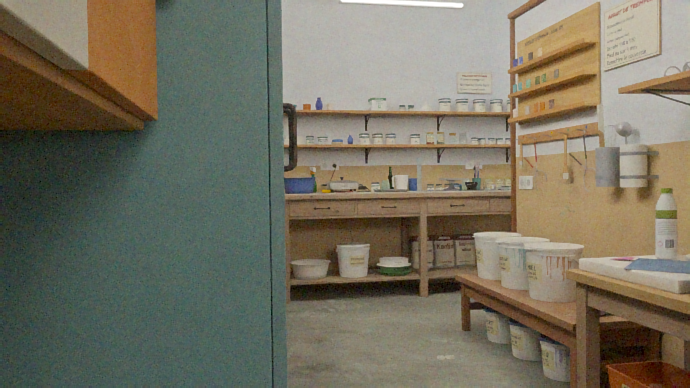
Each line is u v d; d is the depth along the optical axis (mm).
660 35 2411
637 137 2570
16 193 700
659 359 2456
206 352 746
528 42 3492
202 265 743
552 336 2550
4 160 696
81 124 637
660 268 1851
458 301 4441
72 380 716
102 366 722
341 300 4536
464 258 5104
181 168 736
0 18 267
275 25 758
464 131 5294
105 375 723
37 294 706
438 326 3687
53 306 710
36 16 291
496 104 5171
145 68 623
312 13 5007
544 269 2750
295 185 4454
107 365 723
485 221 5349
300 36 4991
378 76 5130
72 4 354
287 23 4967
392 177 4933
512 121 3561
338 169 5066
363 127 5112
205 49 739
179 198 736
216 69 742
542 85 3199
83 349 717
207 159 742
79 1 370
